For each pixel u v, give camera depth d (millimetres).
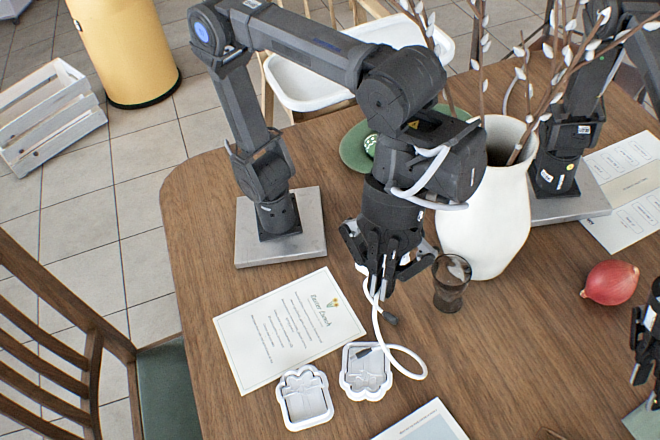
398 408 734
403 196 514
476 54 1779
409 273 629
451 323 814
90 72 2902
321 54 535
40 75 2480
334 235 955
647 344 586
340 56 523
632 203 931
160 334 1731
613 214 920
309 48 544
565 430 685
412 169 537
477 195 718
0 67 3121
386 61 495
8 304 836
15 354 805
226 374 795
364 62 503
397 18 1445
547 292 832
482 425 706
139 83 2517
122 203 2166
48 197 2241
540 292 834
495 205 719
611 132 1062
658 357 560
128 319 1784
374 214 583
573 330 783
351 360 775
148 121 2527
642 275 831
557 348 767
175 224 1014
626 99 1128
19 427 1537
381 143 554
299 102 1221
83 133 2481
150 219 2088
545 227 919
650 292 549
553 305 816
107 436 1509
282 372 787
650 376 716
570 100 788
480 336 794
